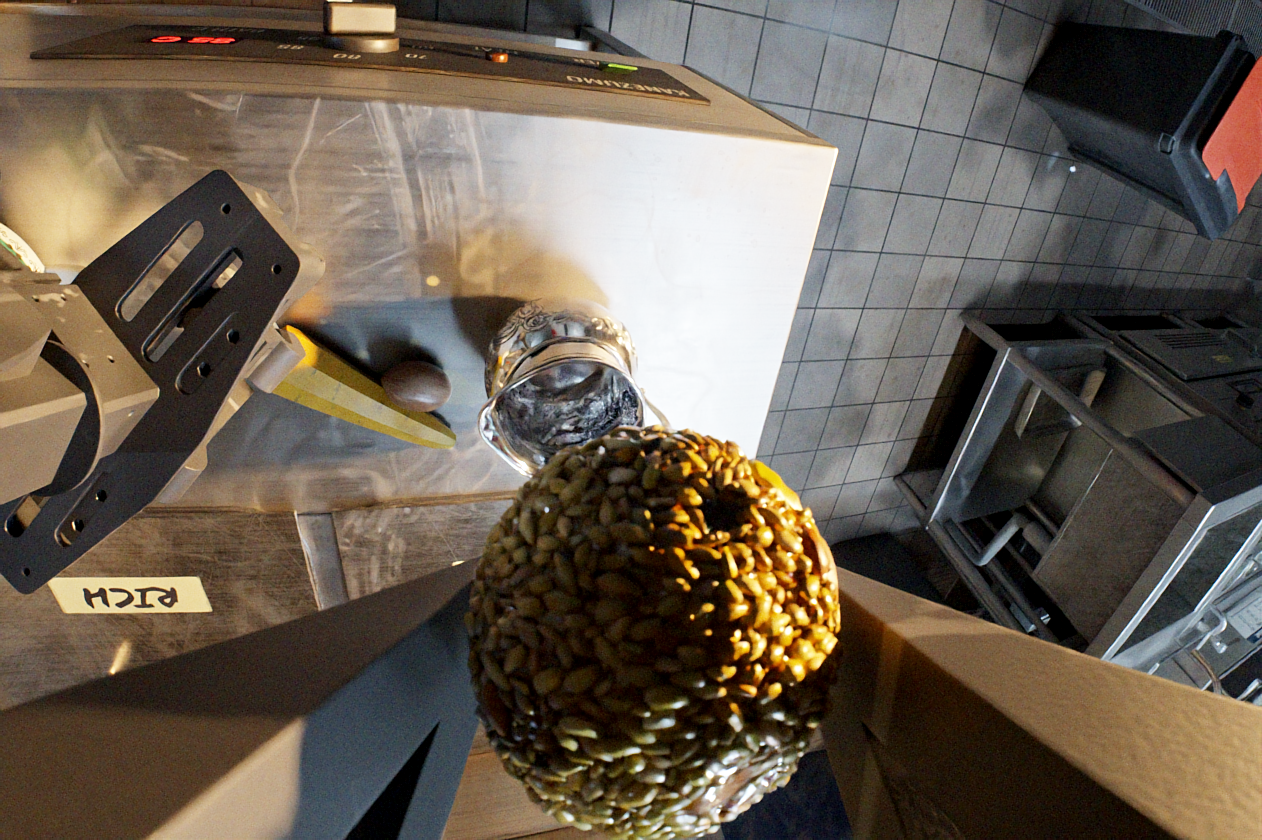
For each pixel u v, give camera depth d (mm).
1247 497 1067
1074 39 1297
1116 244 1797
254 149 255
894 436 1830
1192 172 1054
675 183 336
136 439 157
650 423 411
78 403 123
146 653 348
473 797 499
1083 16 1350
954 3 1224
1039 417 1712
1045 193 1577
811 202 372
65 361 124
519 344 299
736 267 376
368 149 274
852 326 1552
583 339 303
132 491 157
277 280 169
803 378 1578
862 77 1235
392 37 369
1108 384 1726
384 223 292
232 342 179
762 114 414
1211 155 978
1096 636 1199
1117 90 1154
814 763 2821
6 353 96
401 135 276
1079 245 1730
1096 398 1764
